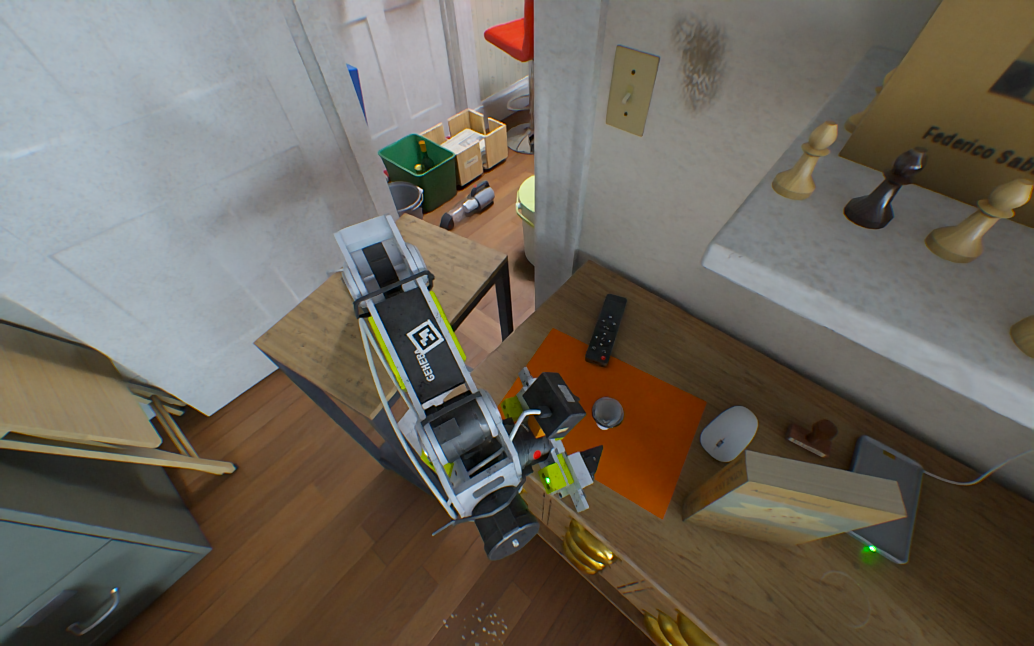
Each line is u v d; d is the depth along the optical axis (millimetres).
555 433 455
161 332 1279
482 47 2495
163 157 1044
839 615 496
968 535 547
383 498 1385
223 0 974
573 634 1160
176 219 1147
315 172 1361
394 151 2294
